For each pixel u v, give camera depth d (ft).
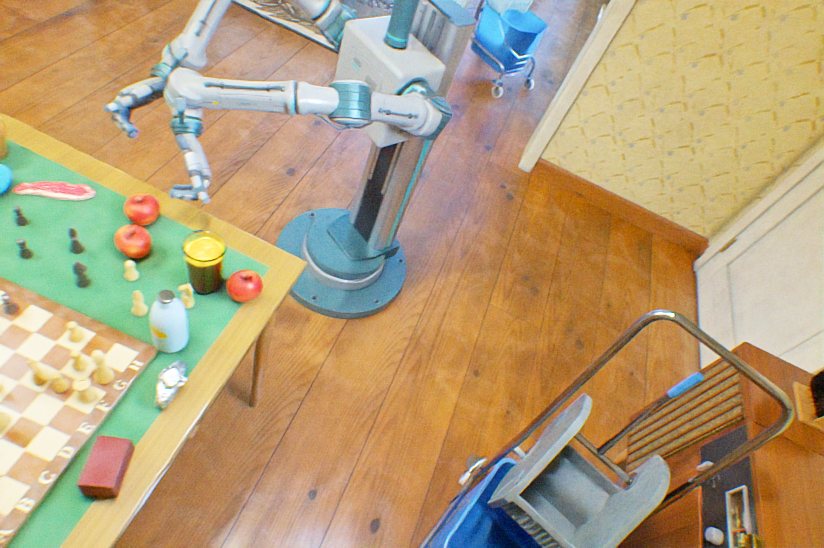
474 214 8.549
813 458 4.233
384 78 4.479
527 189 9.364
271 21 10.241
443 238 8.011
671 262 9.289
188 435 2.997
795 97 7.444
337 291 6.672
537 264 8.264
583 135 8.894
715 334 7.906
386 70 4.424
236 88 3.521
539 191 9.430
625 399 7.154
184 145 3.544
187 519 4.848
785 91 7.436
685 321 3.427
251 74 9.080
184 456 5.159
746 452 3.488
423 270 7.506
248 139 8.091
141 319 3.298
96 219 3.637
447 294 7.366
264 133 8.275
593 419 6.807
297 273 3.851
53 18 8.484
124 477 2.757
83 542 2.545
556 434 4.062
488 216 8.619
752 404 4.405
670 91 7.952
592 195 9.562
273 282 3.745
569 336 7.549
